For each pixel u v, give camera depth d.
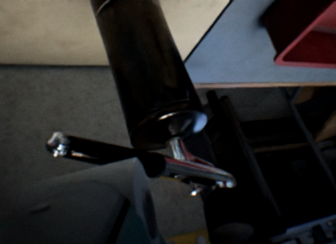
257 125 3.098
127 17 0.268
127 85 0.246
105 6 0.279
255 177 2.235
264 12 0.499
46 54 0.359
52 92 0.360
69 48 0.363
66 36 0.349
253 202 2.044
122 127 0.370
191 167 0.229
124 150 0.184
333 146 3.054
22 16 0.315
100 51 0.381
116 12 0.272
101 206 0.050
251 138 2.721
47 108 0.347
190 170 0.228
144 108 0.233
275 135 2.849
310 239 2.364
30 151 0.317
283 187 3.083
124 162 0.065
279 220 2.092
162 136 0.238
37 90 0.354
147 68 0.246
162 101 0.232
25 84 0.352
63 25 0.338
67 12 0.328
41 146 0.323
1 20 0.311
